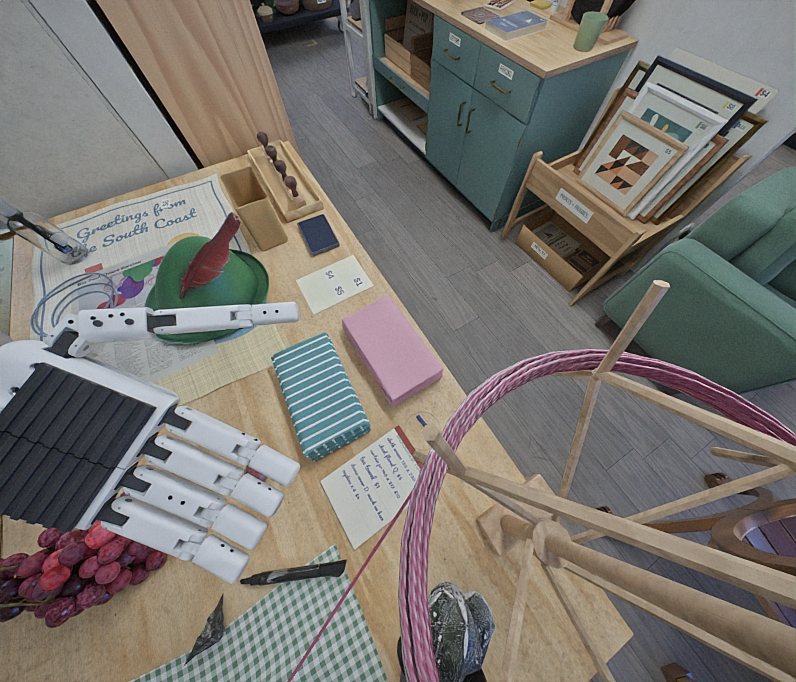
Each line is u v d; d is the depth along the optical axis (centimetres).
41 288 62.2
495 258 180.6
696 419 14.4
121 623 37.7
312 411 45.7
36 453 14.9
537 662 35.7
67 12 53.9
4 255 66.5
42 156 66.2
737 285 97.7
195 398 51.0
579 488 122.8
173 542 17.1
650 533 10.3
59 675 35.6
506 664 17.6
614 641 36.5
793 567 56.3
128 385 17.0
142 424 16.5
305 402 46.3
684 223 142.5
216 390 51.8
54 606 31.8
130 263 65.2
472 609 32.5
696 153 114.0
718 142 109.0
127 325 17.1
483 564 40.2
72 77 59.9
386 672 35.4
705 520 90.0
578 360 22.1
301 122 252.2
